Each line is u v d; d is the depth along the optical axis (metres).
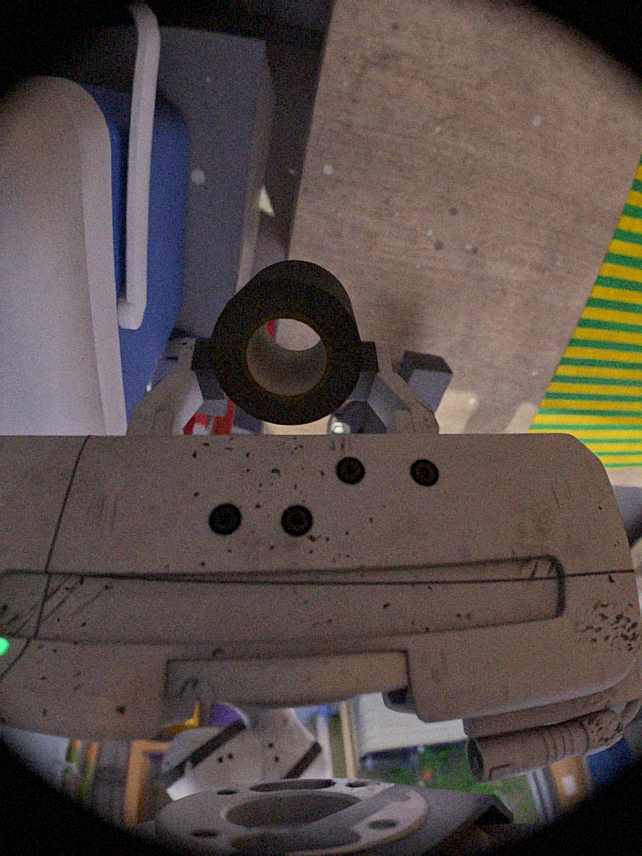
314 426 0.562
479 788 3.049
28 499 0.096
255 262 1.275
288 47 0.932
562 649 0.088
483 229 0.420
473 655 0.087
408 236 0.418
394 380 0.139
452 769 3.953
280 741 0.545
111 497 0.099
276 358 0.163
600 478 0.115
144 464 0.105
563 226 0.423
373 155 0.368
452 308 0.474
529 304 0.480
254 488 0.104
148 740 1.686
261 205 1.173
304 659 0.073
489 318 0.486
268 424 0.552
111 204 0.201
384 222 0.407
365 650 0.086
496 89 0.338
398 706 0.104
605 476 0.116
